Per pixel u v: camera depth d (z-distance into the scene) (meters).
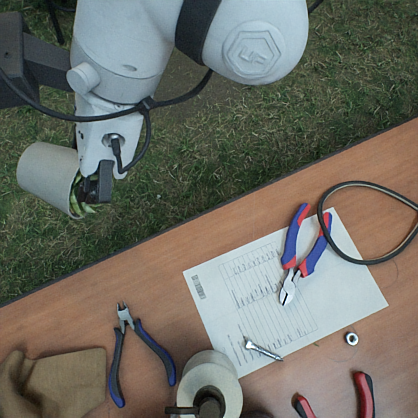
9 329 0.480
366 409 0.441
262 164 1.367
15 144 1.387
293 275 0.500
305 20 0.216
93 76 0.257
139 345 0.475
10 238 1.272
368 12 1.609
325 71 1.507
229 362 0.443
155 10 0.213
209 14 0.201
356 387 0.462
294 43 0.219
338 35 1.567
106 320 0.485
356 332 0.483
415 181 0.553
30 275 1.222
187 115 1.435
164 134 1.407
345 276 0.506
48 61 0.267
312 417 0.438
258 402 0.456
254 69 0.231
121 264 0.508
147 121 0.297
